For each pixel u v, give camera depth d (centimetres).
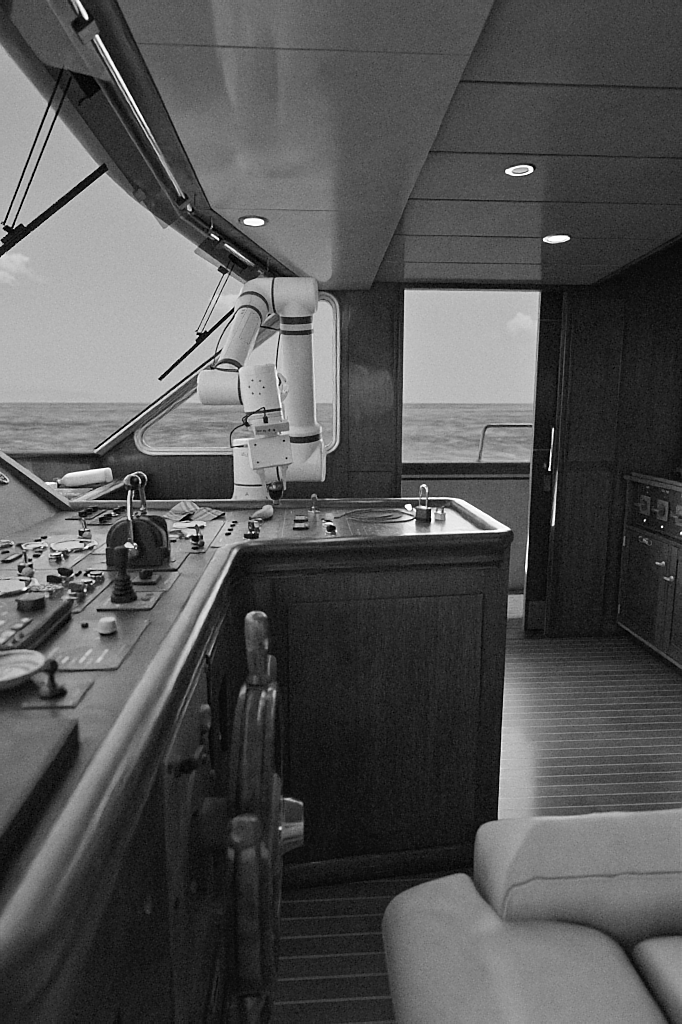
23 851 50.0
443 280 306.2
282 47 118.7
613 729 249.8
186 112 142.3
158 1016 73.8
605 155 173.5
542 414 332.8
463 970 75.8
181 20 110.9
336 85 131.5
